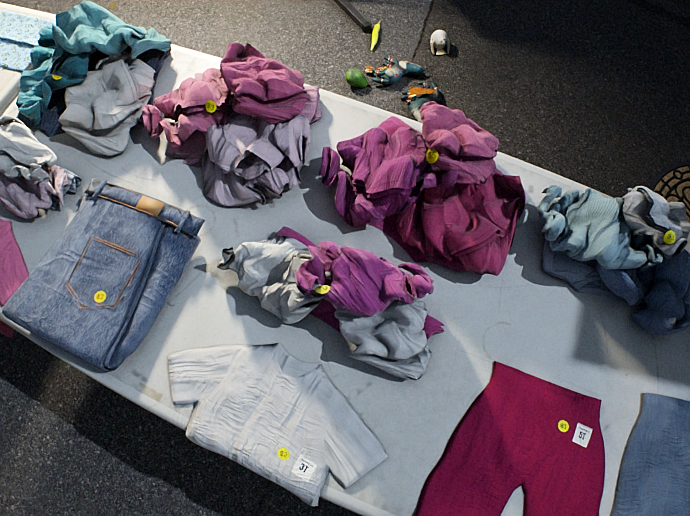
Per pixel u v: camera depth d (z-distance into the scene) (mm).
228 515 1257
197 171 990
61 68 994
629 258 790
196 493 1278
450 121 867
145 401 800
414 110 1784
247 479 1299
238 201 942
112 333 797
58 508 1238
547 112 1845
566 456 763
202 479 1295
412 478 756
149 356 832
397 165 842
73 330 781
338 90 1869
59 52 970
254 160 911
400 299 752
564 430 781
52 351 832
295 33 2003
